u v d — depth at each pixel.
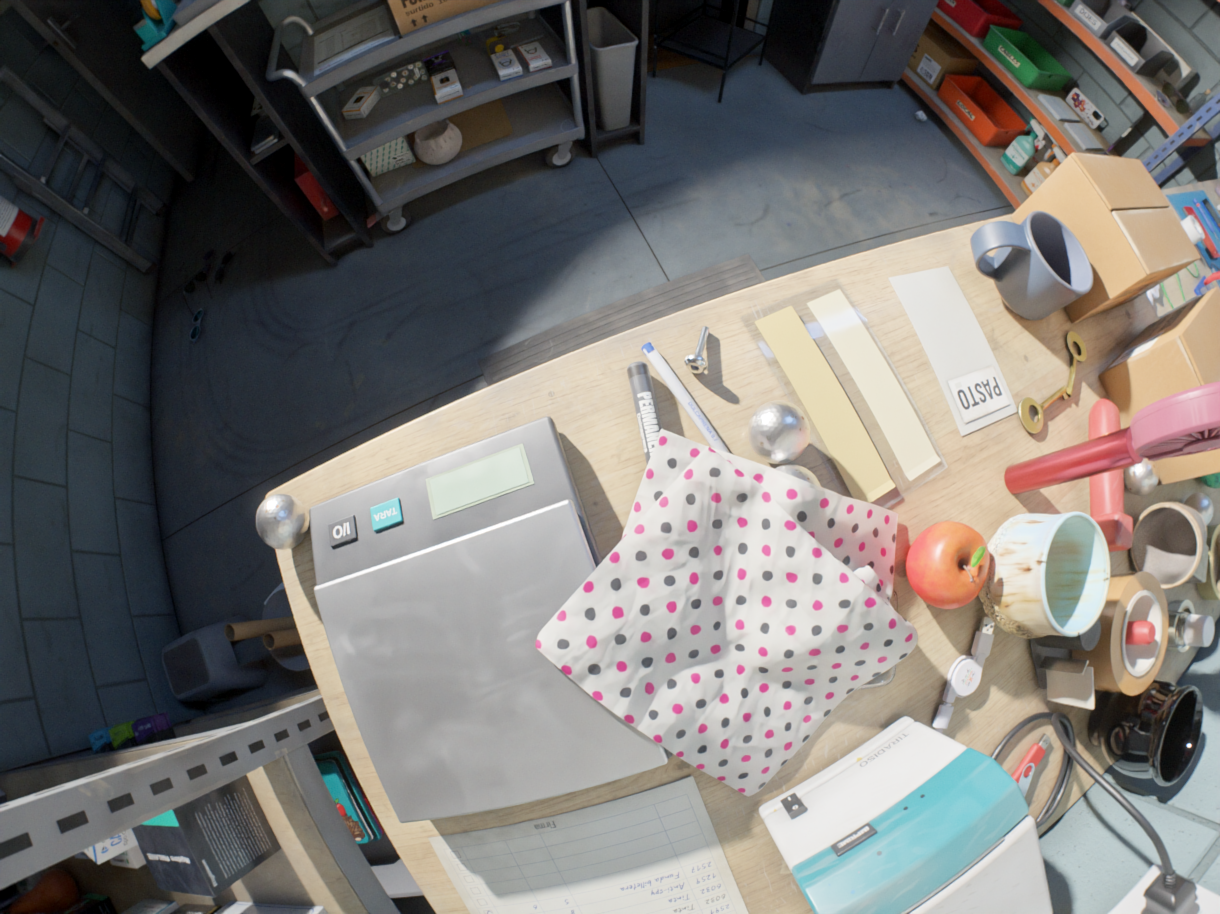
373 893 0.305
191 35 0.446
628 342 0.351
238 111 0.791
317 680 0.302
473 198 1.385
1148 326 0.351
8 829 0.069
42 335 0.758
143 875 0.263
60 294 0.837
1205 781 0.155
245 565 1.154
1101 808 0.226
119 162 1.110
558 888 0.267
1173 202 0.503
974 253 0.334
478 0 0.766
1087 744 0.268
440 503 0.303
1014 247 0.298
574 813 0.282
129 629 0.894
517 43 1.053
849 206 1.364
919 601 0.308
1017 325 0.354
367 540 0.298
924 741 0.240
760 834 0.275
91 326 0.989
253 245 1.395
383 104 1.022
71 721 0.563
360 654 0.269
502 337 1.276
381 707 0.262
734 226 1.342
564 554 0.282
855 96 1.501
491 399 0.344
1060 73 0.946
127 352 1.177
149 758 0.189
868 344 0.345
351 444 1.222
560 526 0.285
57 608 0.656
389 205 1.211
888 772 0.233
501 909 0.261
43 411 0.748
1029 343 0.350
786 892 0.261
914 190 1.388
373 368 1.267
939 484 0.325
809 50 1.298
